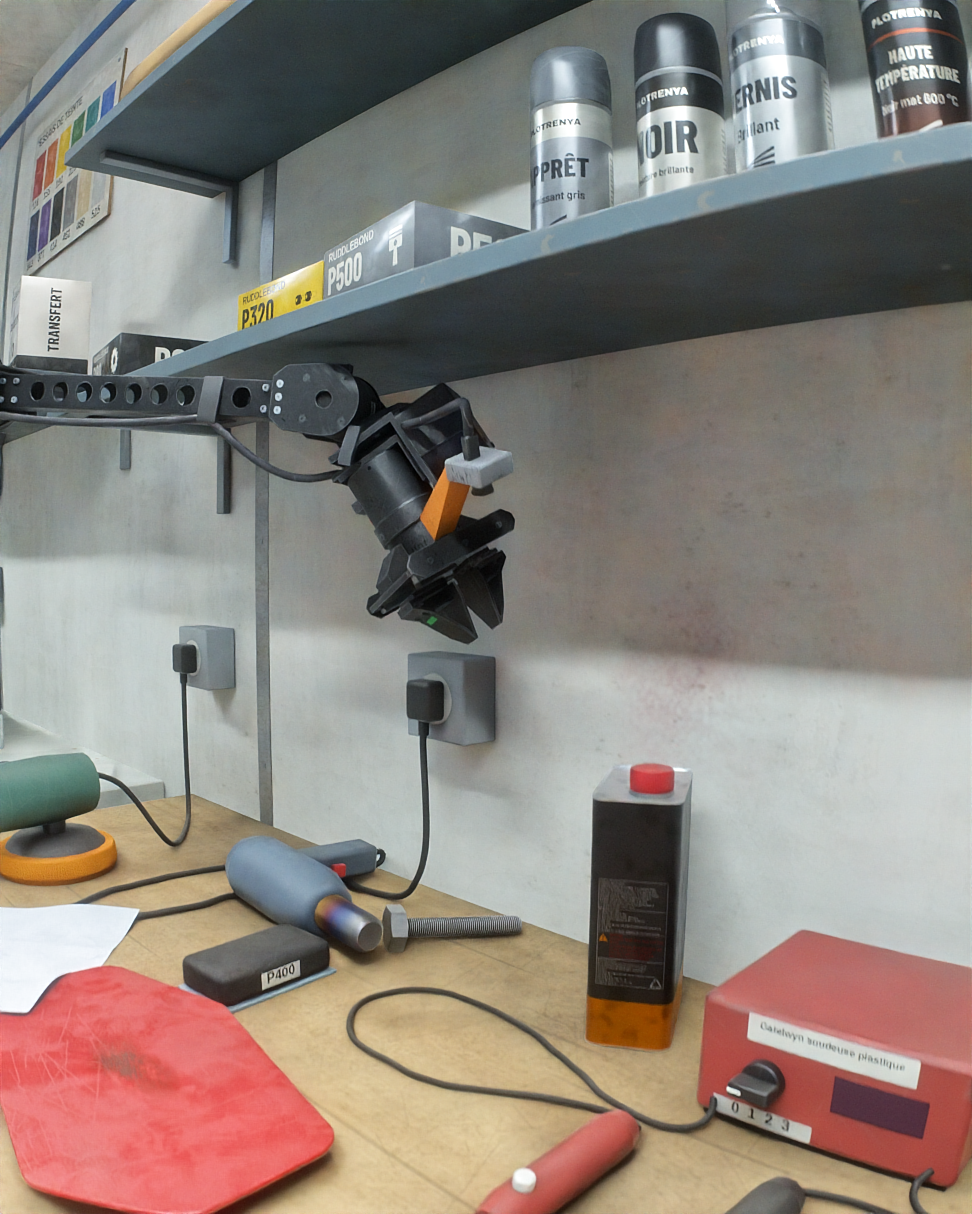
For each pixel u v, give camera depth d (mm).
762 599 707
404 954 809
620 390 796
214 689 1239
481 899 937
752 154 527
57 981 667
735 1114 524
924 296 577
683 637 759
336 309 684
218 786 1316
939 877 608
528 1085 589
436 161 951
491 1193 435
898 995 518
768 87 515
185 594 1366
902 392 619
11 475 1977
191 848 1100
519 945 831
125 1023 610
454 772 960
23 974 717
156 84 929
